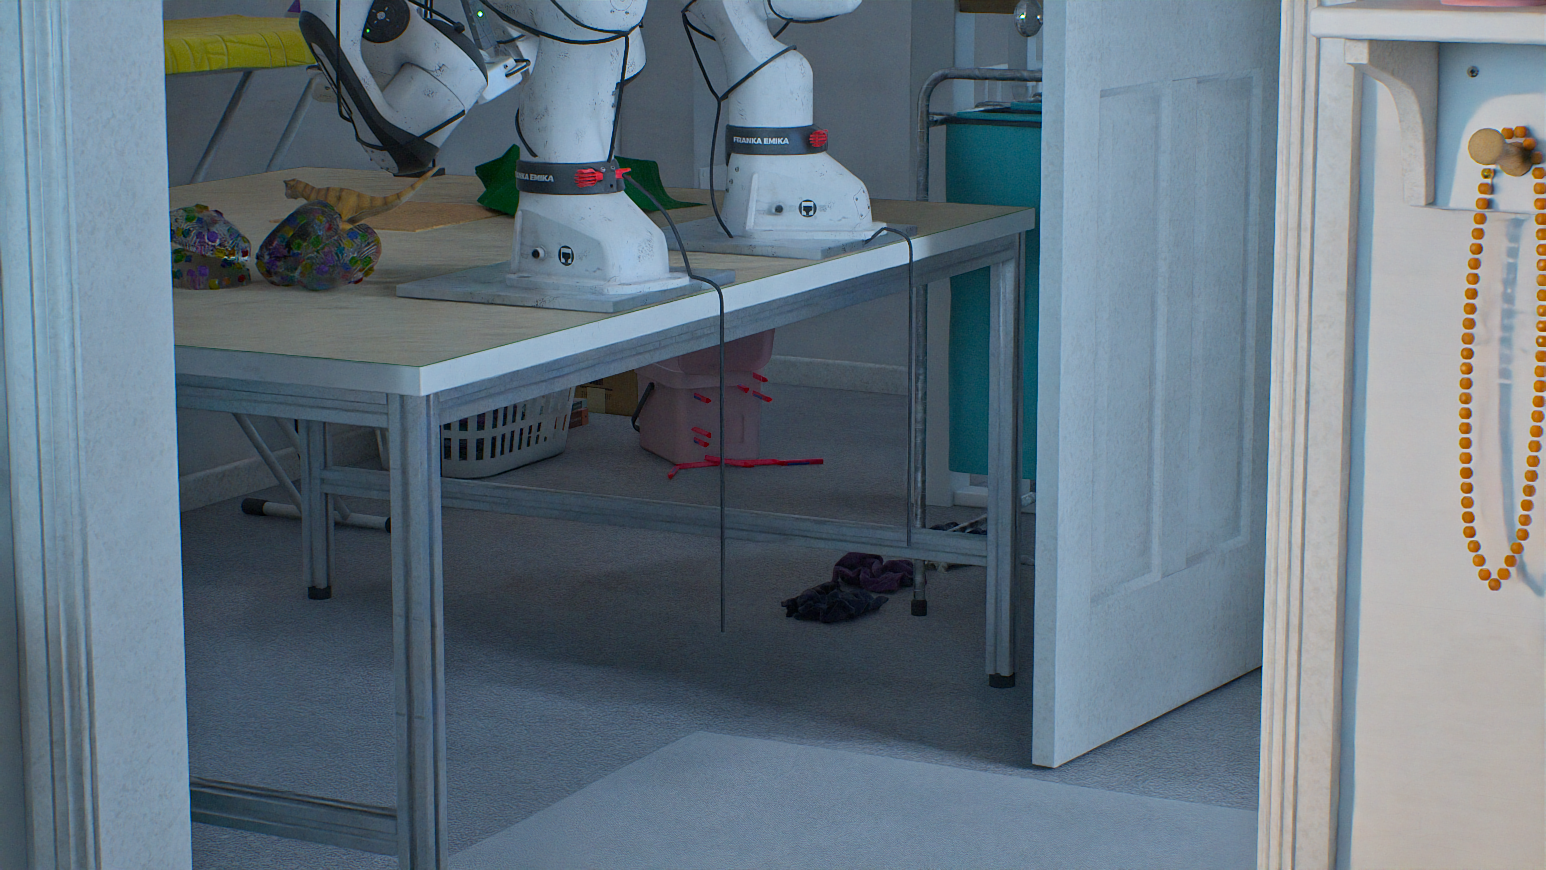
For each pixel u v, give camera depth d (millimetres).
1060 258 4187
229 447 6120
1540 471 2076
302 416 3351
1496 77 2030
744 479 6290
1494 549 2099
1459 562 2112
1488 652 2112
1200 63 4463
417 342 3420
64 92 2605
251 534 5797
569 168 3730
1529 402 2072
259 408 3375
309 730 4530
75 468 2658
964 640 5035
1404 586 2132
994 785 4249
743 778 4280
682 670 4855
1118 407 4368
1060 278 4192
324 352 3355
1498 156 1965
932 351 5998
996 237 4537
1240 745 4456
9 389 2685
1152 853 3965
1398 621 2138
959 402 5139
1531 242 2055
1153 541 4509
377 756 4403
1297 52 2100
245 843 4024
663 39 7183
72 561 2674
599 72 3713
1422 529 2120
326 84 4063
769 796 4200
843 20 7175
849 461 6470
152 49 2688
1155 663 4537
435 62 3888
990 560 4725
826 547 4847
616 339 3609
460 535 5789
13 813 2739
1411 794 2154
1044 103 4165
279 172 5135
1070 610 4304
